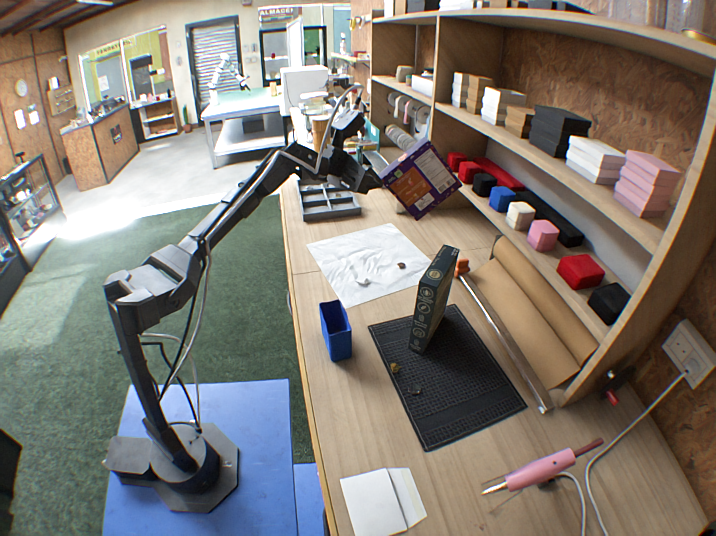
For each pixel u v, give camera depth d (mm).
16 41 2378
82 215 3200
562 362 628
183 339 481
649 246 352
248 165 3973
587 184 477
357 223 1105
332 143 563
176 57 4837
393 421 578
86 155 3530
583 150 488
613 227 610
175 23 4403
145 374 399
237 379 1643
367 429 566
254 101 3959
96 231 2872
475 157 1043
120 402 1458
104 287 349
